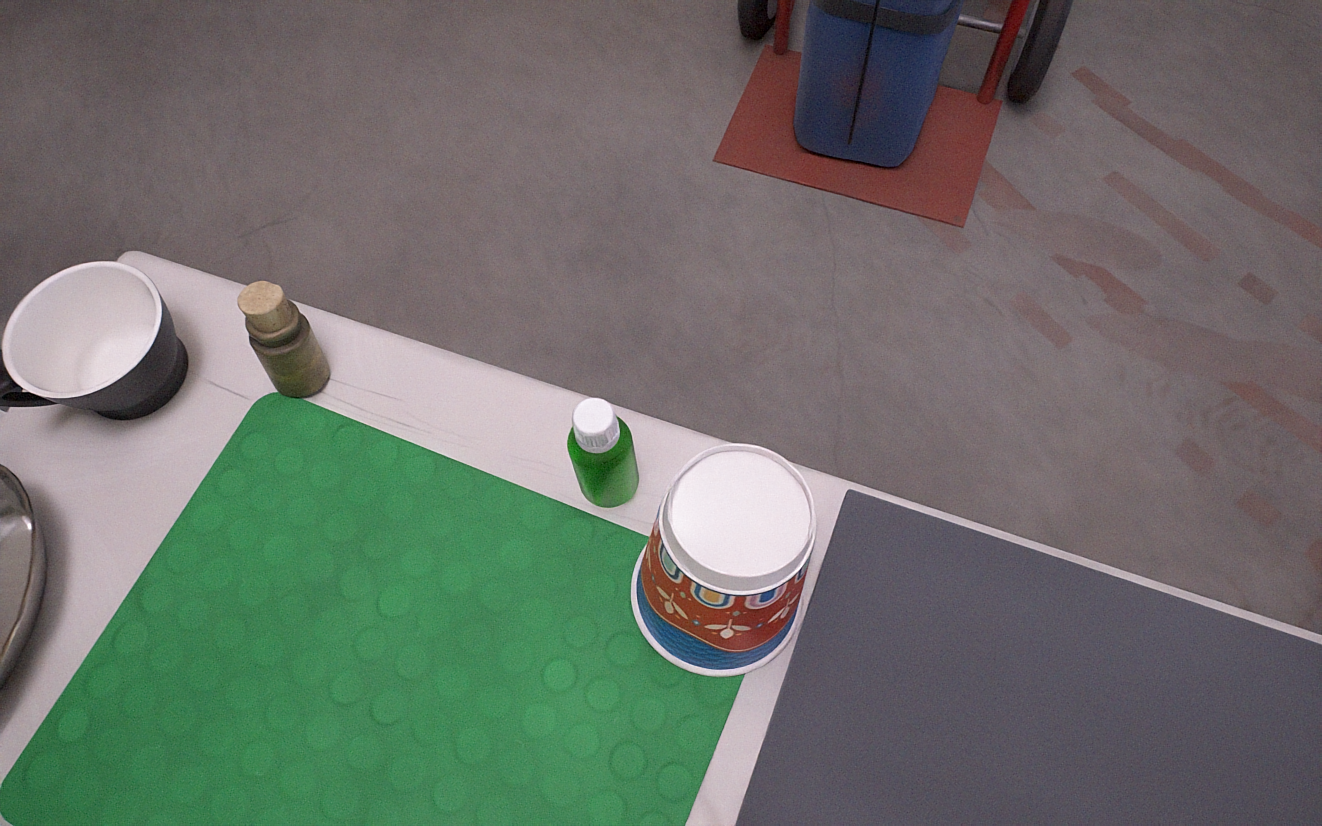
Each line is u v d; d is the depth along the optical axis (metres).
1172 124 1.501
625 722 0.466
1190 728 0.439
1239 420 1.287
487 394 0.551
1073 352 1.343
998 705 0.447
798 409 1.329
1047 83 1.549
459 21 1.682
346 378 0.560
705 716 0.465
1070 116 1.519
